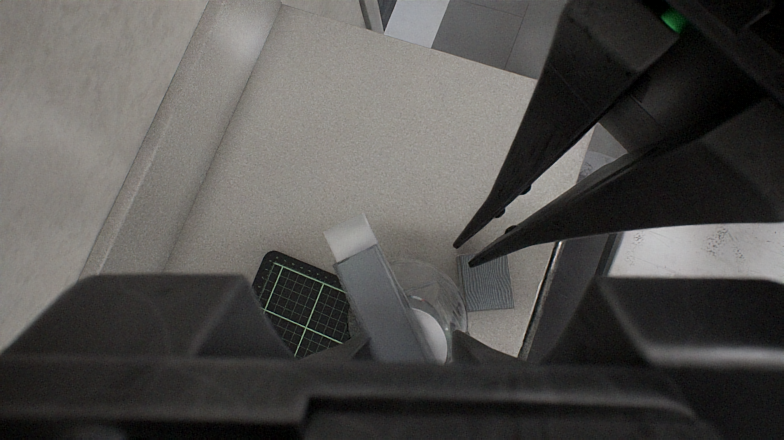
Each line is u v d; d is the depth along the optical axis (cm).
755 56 7.0
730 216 8.2
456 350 13.3
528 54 138.7
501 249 15.5
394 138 45.3
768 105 7.0
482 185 43.4
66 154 32.2
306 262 44.2
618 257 39.7
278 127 47.1
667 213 9.8
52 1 27.5
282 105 47.5
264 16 47.0
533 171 12.8
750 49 7.0
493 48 140.4
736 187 7.5
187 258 45.8
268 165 46.5
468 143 44.3
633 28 7.6
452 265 42.4
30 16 26.6
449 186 43.8
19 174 29.4
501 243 15.4
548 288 48.6
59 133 31.1
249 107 47.9
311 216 44.9
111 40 32.5
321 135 46.3
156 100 38.8
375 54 47.2
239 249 45.3
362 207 44.5
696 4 7.2
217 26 40.3
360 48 47.5
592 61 8.5
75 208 34.7
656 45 7.5
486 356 9.7
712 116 9.0
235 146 47.3
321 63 47.8
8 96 27.0
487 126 44.4
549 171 42.9
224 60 43.0
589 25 7.9
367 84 46.7
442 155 44.4
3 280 31.0
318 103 47.0
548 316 94.7
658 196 9.7
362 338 12.3
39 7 26.9
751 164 7.1
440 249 42.8
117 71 33.9
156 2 35.1
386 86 46.4
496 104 44.6
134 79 35.7
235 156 47.1
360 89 46.7
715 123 7.9
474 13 143.2
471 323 41.3
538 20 140.2
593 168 108.8
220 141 47.3
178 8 37.5
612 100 8.9
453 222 43.1
